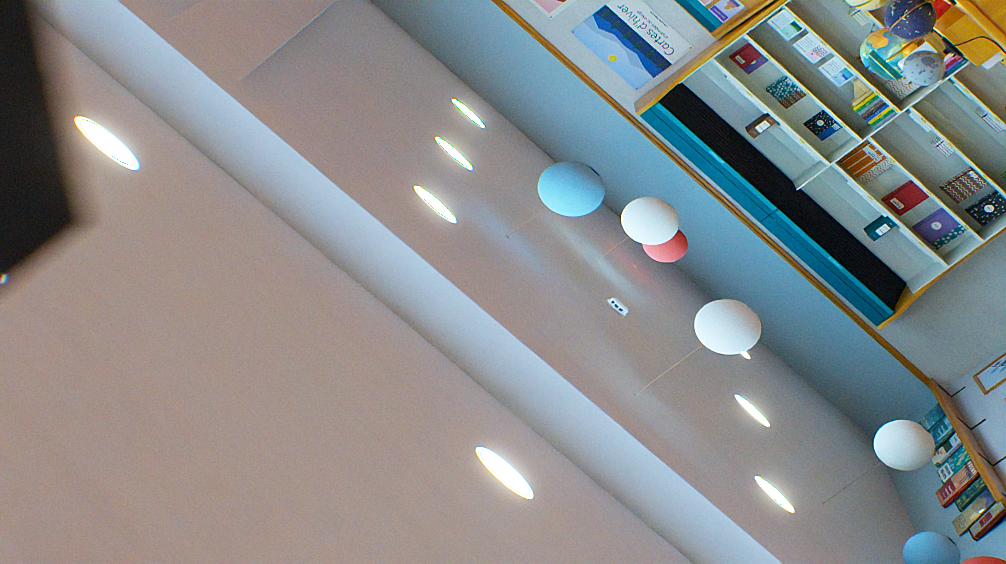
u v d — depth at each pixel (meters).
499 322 7.658
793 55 13.218
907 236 13.262
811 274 13.578
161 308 5.861
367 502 5.833
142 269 6.003
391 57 11.944
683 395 10.339
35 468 4.496
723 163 12.957
